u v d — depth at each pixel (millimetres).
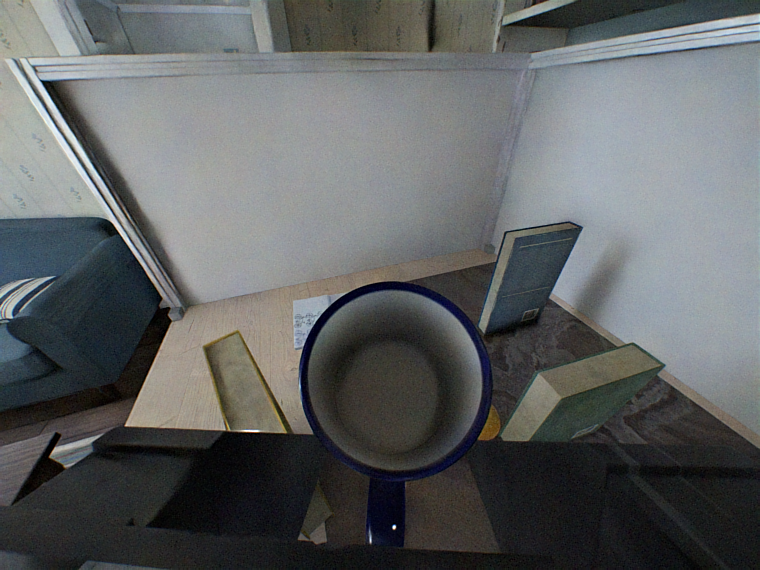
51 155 1315
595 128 556
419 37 1510
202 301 761
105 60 426
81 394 1374
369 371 203
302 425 466
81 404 1327
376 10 1385
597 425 413
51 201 1417
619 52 467
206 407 500
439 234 889
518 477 73
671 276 488
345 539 341
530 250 492
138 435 51
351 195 718
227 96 522
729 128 386
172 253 660
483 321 618
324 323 133
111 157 520
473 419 111
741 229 396
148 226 609
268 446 71
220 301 770
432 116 664
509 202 826
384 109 622
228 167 592
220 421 477
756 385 413
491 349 588
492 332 623
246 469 60
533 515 65
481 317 623
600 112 540
